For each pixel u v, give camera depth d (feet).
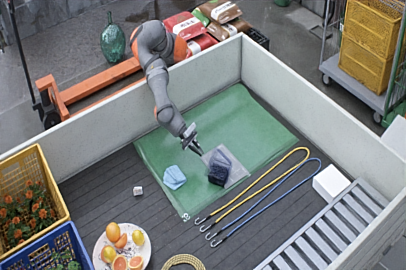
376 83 11.819
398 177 6.628
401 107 11.503
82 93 13.282
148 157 8.189
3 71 15.001
